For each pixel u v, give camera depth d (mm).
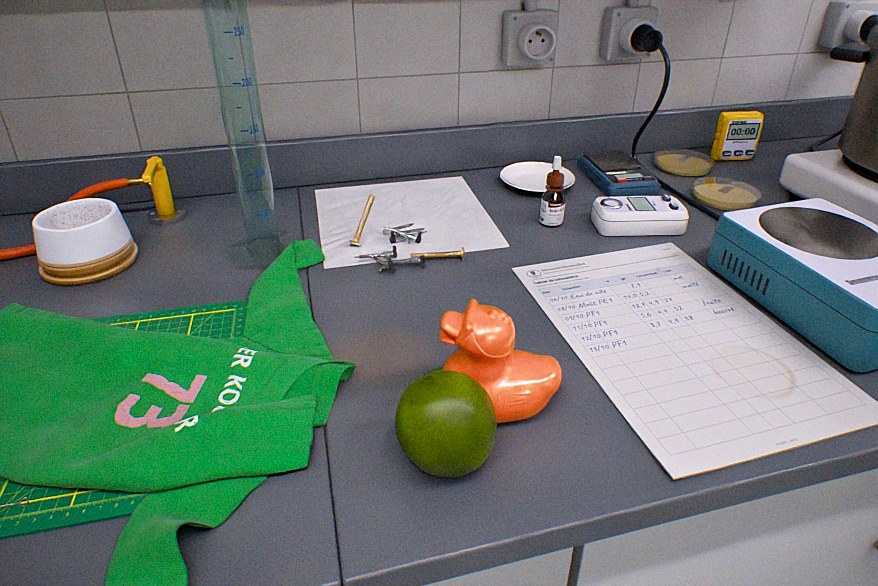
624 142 981
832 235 606
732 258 636
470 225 766
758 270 603
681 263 683
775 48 996
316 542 381
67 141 779
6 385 490
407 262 686
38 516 393
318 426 467
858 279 534
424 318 592
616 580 521
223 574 362
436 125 903
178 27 751
